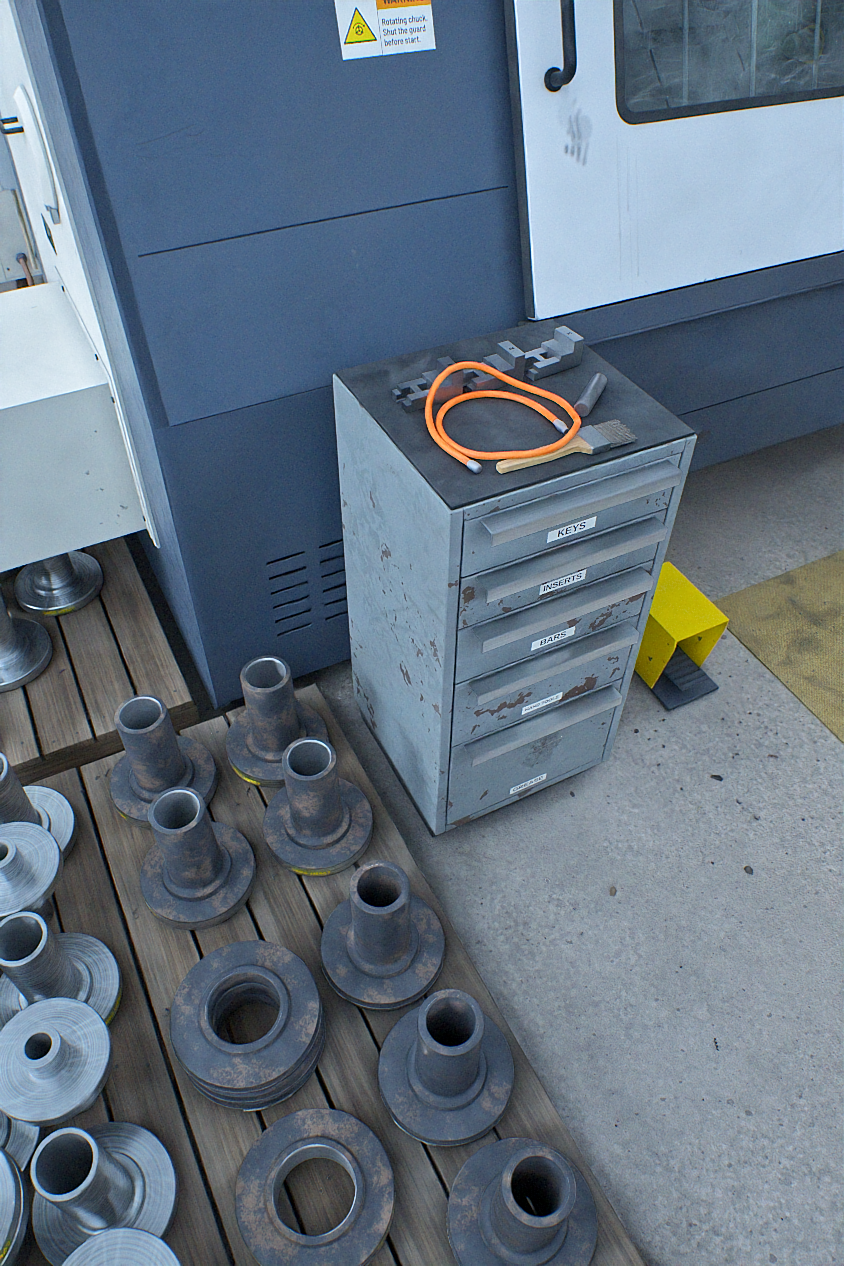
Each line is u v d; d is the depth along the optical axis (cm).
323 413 156.4
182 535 159.9
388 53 134.2
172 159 128.0
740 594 234.8
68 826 170.0
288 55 128.6
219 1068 131.9
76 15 115.4
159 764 167.6
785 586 237.1
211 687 192.7
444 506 120.1
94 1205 115.2
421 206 146.7
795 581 238.5
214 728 190.1
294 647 193.0
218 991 140.3
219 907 158.5
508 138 148.0
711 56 234.6
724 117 158.7
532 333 152.0
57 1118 121.2
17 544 183.5
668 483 130.8
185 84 124.5
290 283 143.0
